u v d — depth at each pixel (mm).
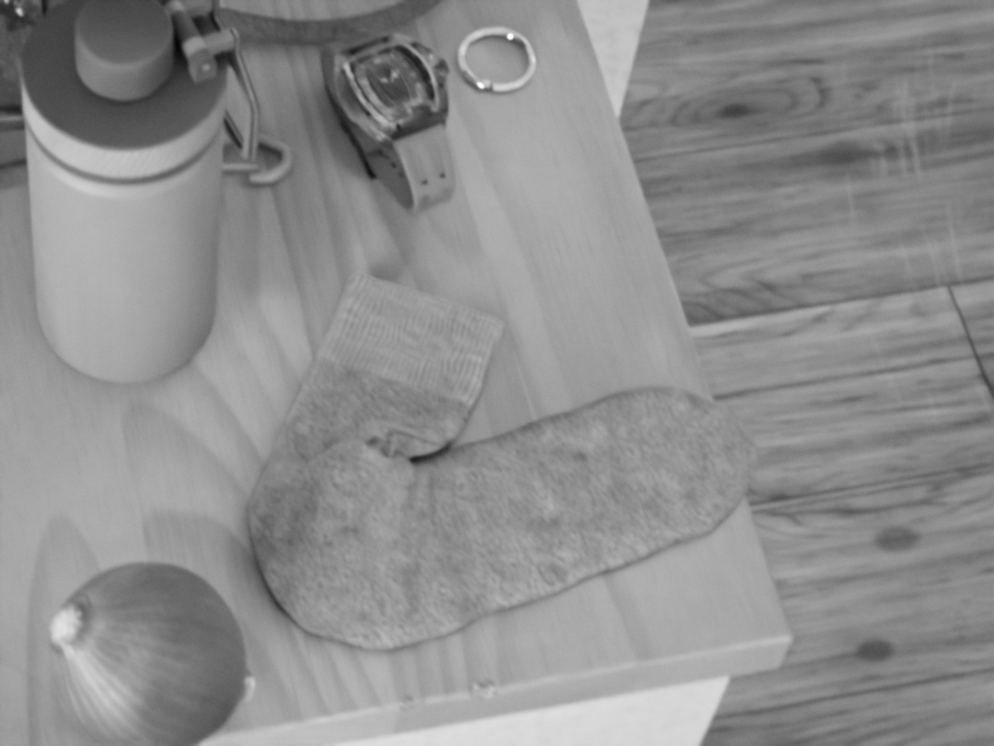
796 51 2194
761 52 2193
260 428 1063
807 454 1983
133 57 924
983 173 2132
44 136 945
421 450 1033
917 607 1916
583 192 1132
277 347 1084
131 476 1049
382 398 1062
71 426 1061
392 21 1168
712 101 2163
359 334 1079
